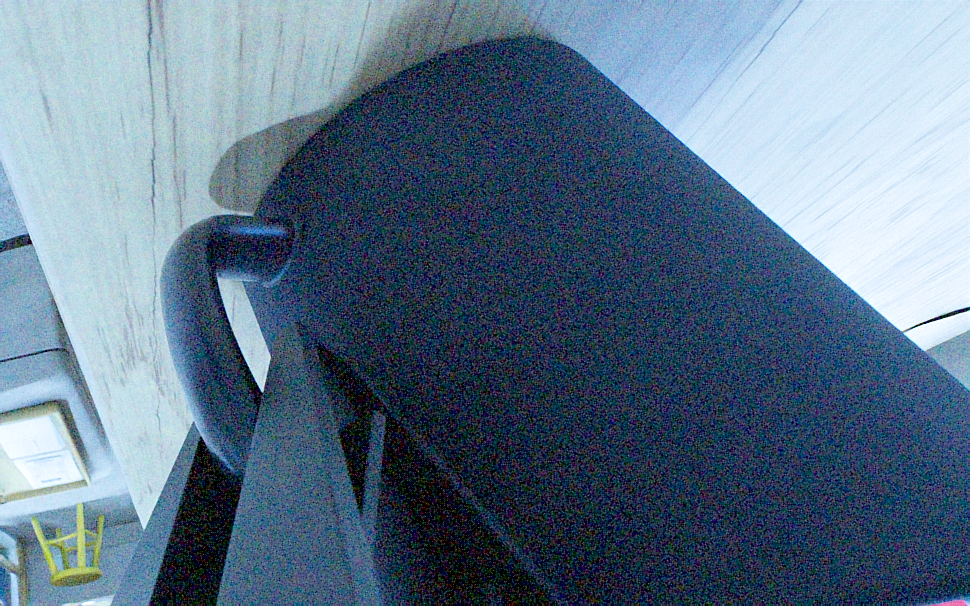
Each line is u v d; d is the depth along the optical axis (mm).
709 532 56
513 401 70
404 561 66
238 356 82
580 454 64
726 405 59
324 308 98
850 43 108
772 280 65
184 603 73
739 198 75
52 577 2333
